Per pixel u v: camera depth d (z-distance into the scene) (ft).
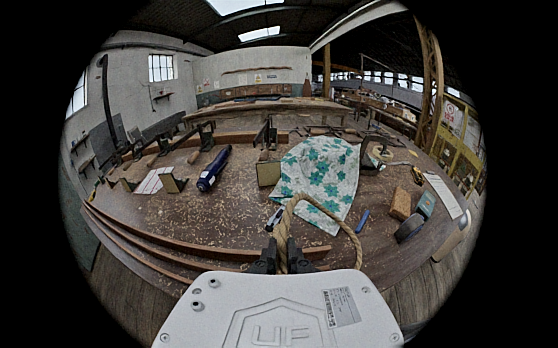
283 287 0.168
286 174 1.163
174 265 0.598
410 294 1.144
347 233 0.788
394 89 25.971
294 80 13.858
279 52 11.632
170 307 1.520
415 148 2.030
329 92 19.464
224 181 1.297
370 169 1.370
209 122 1.958
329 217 0.901
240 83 14.019
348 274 0.174
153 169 1.584
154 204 1.023
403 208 0.760
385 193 1.038
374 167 1.240
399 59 22.136
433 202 0.690
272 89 13.216
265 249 0.404
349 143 1.961
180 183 1.173
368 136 1.027
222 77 13.343
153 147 2.026
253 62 12.419
